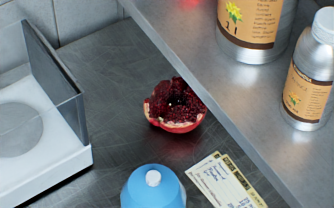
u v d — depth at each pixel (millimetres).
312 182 668
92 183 1153
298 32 791
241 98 730
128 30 1369
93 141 1205
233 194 1142
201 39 781
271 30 711
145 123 1231
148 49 1339
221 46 766
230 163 1179
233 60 762
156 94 1211
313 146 694
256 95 733
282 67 757
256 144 694
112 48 1339
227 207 1127
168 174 964
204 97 747
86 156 1133
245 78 747
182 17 801
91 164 1176
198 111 1175
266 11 685
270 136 700
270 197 1142
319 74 625
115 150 1195
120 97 1266
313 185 666
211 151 1197
